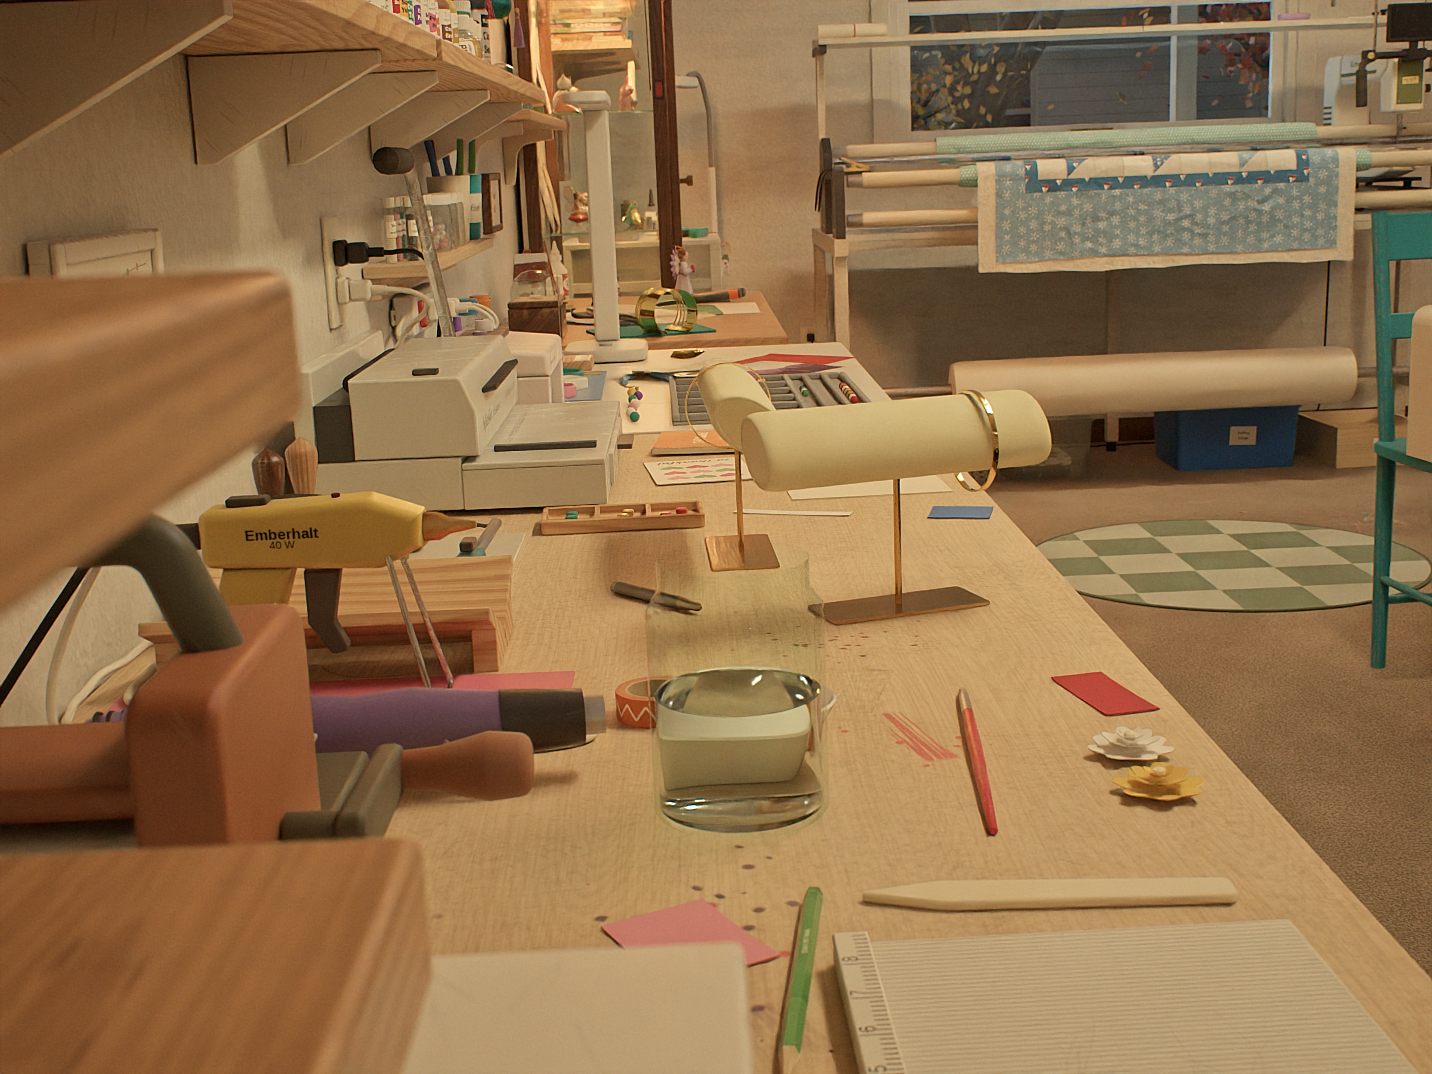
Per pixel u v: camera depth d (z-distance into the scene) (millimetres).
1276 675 3464
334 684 1003
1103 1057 549
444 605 1084
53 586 997
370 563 927
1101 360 5266
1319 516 4888
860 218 5077
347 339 1887
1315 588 4097
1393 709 3232
